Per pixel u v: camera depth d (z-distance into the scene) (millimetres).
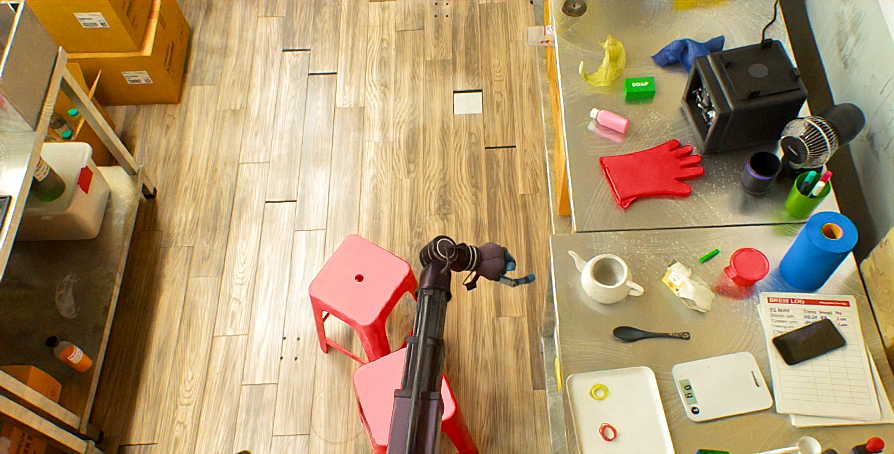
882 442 1749
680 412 1872
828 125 2032
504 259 1862
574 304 2021
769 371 1909
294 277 3013
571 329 1988
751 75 2082
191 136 3374
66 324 2783
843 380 1866
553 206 2903
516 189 3151
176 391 2818
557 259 2087
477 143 3274
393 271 2495
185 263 3071
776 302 1968
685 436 1844
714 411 1851
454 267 1781
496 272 1802
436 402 1552
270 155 3306
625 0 2527
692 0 2507
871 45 2187
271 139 3344
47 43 2493
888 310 1915
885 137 2126
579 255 2089
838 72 2377
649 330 1975
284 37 3625
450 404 2271
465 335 2854
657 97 2331
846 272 2024
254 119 3402
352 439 2694
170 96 3426
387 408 2277
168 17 3420
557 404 2538
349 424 2719
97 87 3367
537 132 3283
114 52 3227
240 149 3328
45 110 2446
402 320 2898
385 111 3385
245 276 3028
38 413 2438
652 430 1850
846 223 1867
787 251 1994
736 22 2451
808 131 1999
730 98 2059
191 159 3315
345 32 3621
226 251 3087
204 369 2852
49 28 3119
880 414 1825
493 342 2836
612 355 1948
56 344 2524
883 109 2132
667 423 1861
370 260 2519
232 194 3217
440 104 3386
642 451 1829
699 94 2221
